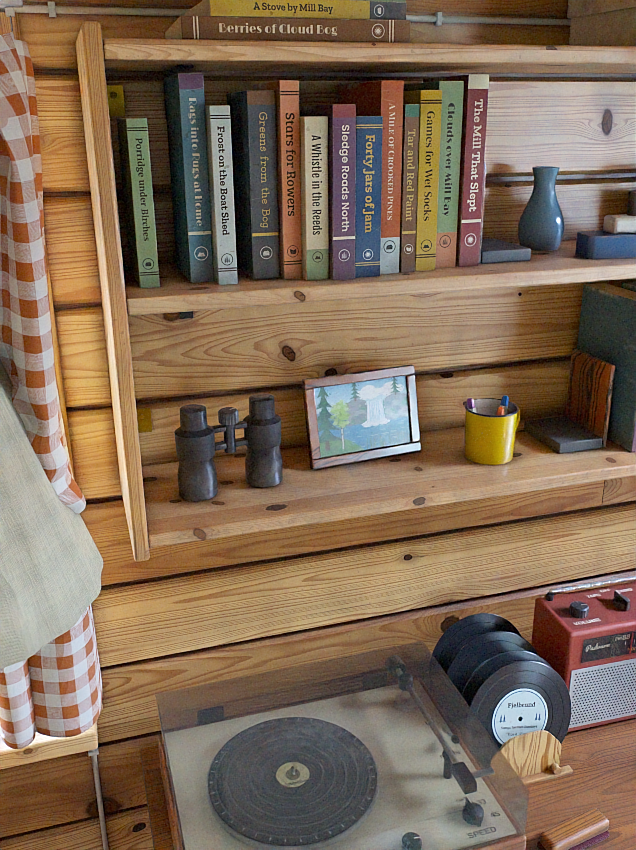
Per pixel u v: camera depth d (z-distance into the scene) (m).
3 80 0.731
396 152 0.942
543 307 1.265
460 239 1.013
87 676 0.989
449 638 1.314
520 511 1.383
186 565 1.231
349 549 1.319
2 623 0.765
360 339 1.193
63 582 0.829
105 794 1.324
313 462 1.129
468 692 1.217
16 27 0.928
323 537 1.286
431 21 1.067
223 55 0.816
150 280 0.918
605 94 1.179
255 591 1.282
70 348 1.075
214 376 1.146
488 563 1.400
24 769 1.265
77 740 1.076
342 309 1.169
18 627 0.774
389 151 0.939
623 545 1.477
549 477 1.110
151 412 1.137
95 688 1.012
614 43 1.009
